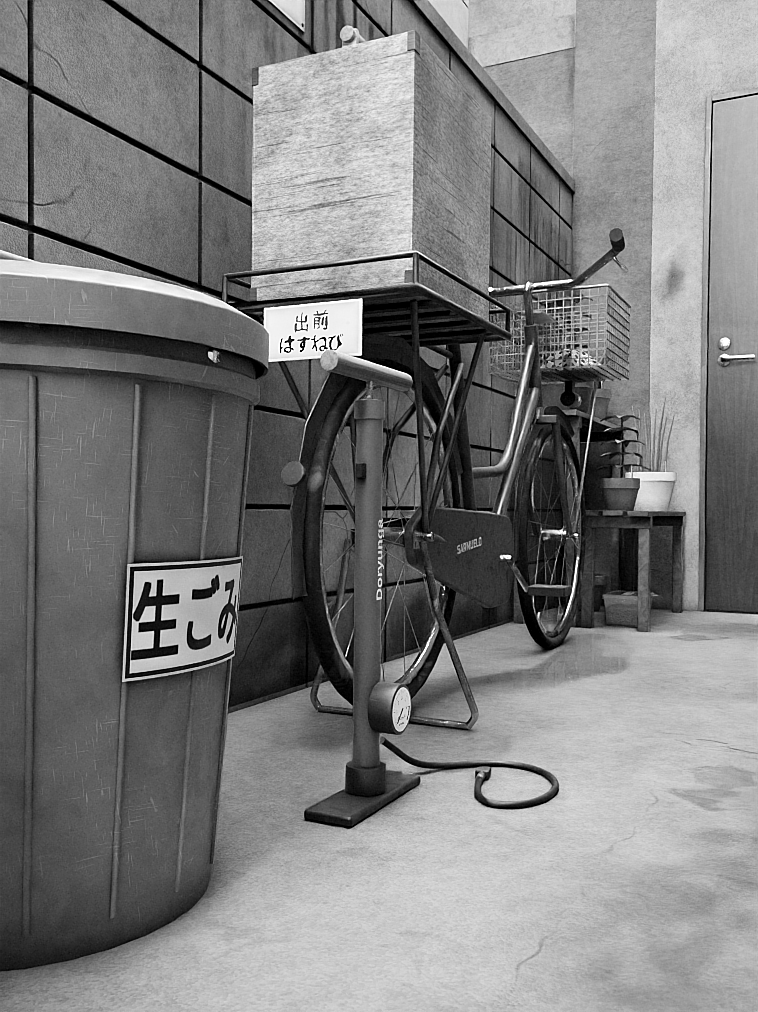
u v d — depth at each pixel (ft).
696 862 3.579
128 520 2.749
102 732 2.757
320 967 2.730
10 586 2.620
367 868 3.472
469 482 6.982
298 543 4.878
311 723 5.781
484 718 5.968
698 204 12.608
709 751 5.228
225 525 3.098
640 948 2.875
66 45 4.751
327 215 5.120
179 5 5.539
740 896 3.275
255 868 3.464
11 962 2.707
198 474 2.933
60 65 4.715
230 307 3.026
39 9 4.596
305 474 4.793
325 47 7.064
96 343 2.657
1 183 4.392
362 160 5.027
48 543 2.641
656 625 10.948
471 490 7.003
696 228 12.617
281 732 5.544
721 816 4.121
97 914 2.796
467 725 5.631
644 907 3.169
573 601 9.679
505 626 10.685
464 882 3.353
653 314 12.855
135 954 2.804
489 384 10.362
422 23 8.642
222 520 3.077
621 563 13.032
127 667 2.767
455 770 4.776
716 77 12.521
